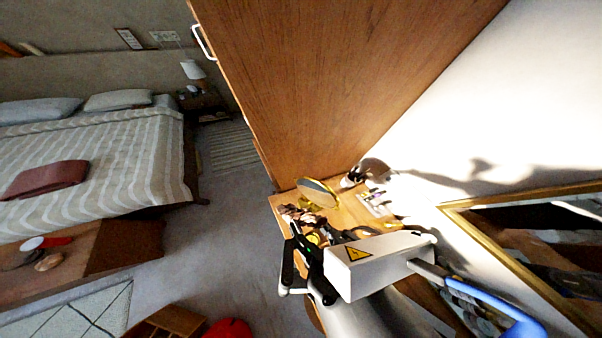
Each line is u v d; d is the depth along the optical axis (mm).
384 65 193
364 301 94
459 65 230
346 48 155
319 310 108
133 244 885
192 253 1046
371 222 526
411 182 415
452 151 292
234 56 128
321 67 165
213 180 1459
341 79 190
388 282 81
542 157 200
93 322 815
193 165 1349
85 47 1279
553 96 174
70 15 1117
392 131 394
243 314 851
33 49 1160
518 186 233
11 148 1025
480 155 257
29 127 1114
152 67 1485
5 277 627
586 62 150
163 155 1030
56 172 813
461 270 399
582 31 146
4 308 700
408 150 378
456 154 288
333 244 180
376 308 89
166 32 1356
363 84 211
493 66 202
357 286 71
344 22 133
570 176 188
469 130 255
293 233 186
